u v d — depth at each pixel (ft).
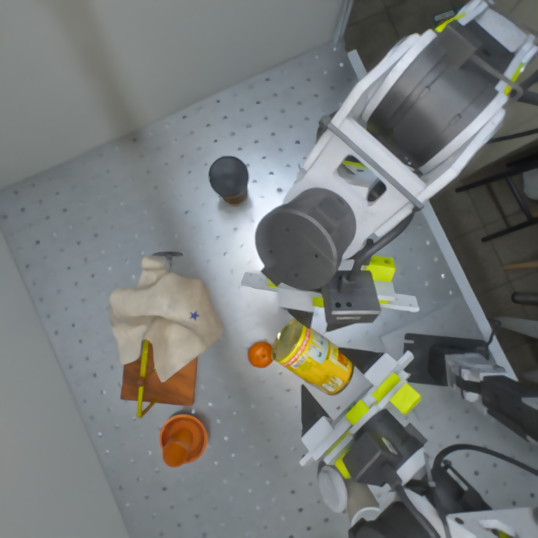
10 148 2.154
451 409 2.430
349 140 0.543
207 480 2.420
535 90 3.224
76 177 2.521
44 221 2.508
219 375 2.451
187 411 2.442
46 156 2.373
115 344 2.466
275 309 2.469
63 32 1.592
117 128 2.416
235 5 1.863
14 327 2.222
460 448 1.126
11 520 1.709
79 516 2.082
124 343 2.376
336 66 2.544
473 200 4.972
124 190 2.514
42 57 1.664
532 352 4.874
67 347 2.467
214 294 2.477
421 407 2.376
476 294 4.913
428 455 0.977
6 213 2.512
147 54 1.910
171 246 2.494
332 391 1.357
